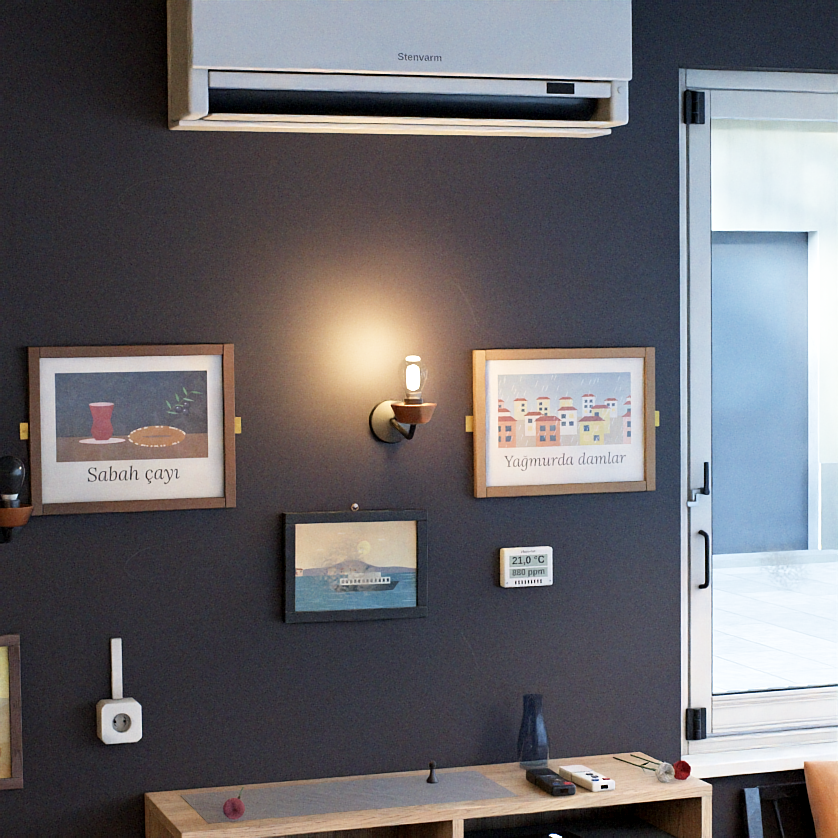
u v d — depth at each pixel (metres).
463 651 4.356
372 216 4.250
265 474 4.203
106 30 4.060
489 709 4.381
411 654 4.320
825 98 4.644
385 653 4.302
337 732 4.276
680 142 4.522
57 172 4.042
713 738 4.621
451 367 4.319
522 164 4.349
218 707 4.194
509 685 4.393
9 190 4.015
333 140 4.216
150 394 4.110
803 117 4.628
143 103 4.090
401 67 4.036
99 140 4.066
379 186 4.252
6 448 4.035
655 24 4.431
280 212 4.188
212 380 4.148
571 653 4.435
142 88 4.088
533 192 4.359
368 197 4.245
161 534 4.141
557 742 4.434
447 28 4.062
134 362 4.096
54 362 4.046
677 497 4.497
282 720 4.238
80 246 4.063
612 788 4.124
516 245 4.353
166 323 4.125
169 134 4.109
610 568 4.455
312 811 3.975
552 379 4.380
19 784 4.045
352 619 4.246
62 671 4.090
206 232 4.142
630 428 4.442
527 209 4.357
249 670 4.211
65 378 4.055
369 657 4.291
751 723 4.652
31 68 4.017
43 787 4.088
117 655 4.111
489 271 4.336
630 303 4.441
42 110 4.028
